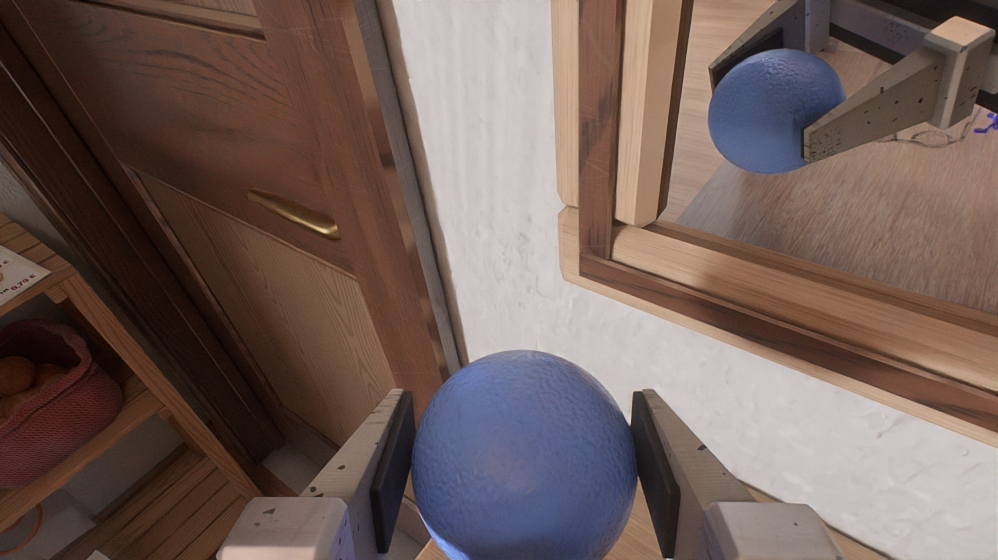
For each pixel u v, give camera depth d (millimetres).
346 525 82
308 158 482
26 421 863
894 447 189
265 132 501
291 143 485
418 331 322
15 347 1021
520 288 265
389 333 363
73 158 883
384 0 206
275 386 1196
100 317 877
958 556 202
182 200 799
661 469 100
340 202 295
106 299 1169
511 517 100
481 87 203
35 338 1041
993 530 186
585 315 247
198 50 484
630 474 110
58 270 816
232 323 1081
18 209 998
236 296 941
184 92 554
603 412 111
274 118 476
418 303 300
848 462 206
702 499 85
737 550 71
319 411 1087
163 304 1095
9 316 1042
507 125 207
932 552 208
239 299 941
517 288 267
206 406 1292
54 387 883
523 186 221
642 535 238
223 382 1273
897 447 188
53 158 872
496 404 107
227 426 1332
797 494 234
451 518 105
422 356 340
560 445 102
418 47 210
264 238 692
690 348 220
